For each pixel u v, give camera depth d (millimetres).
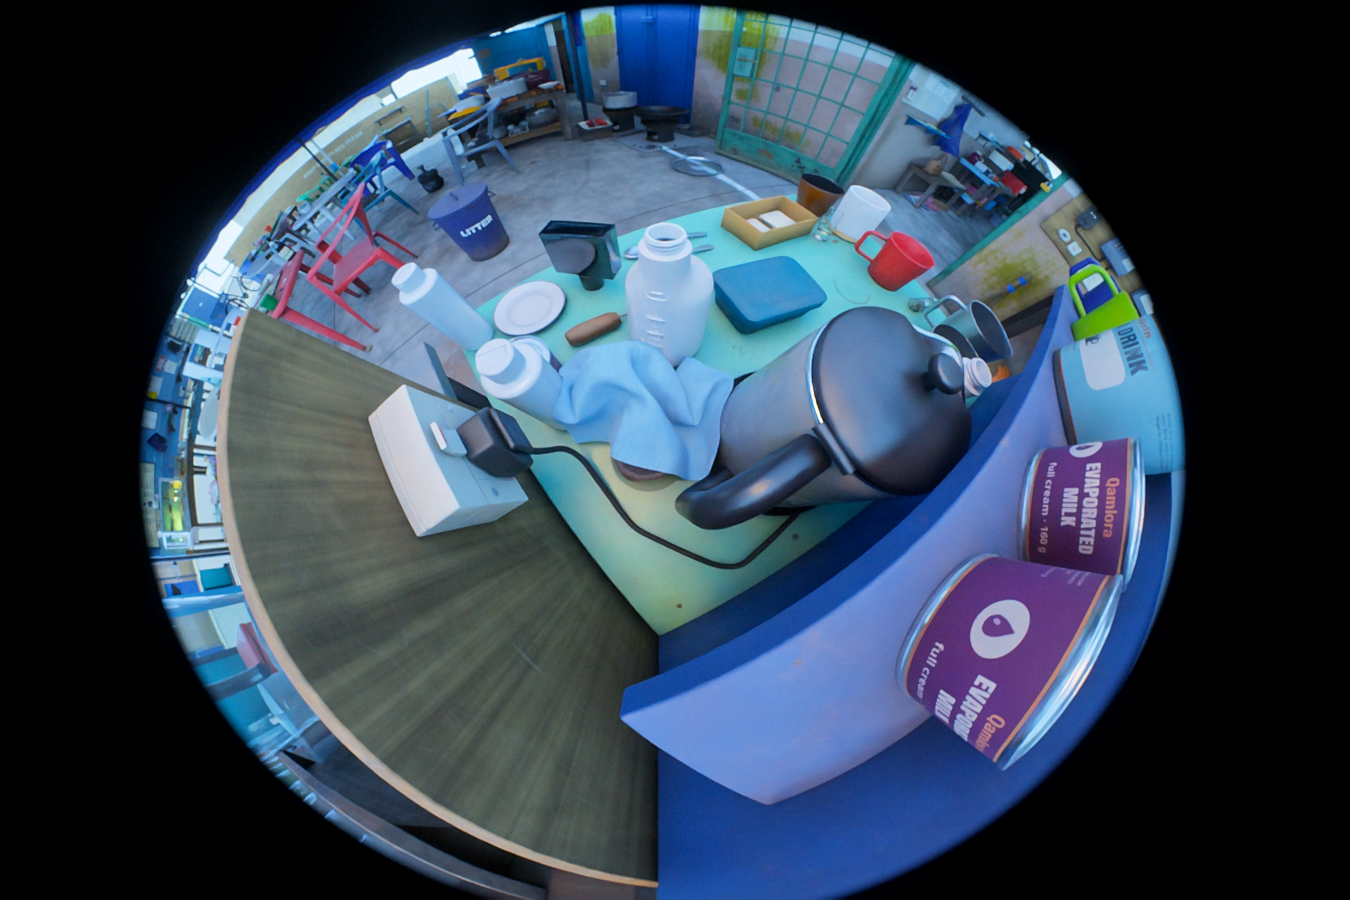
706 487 270
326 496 80
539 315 351
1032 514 64
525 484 317
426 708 61
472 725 71
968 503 72
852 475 136
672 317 236
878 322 127
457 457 151
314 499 73
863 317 128
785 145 1065
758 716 67
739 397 238
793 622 76
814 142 894
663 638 315
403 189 1327
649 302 218
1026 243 405
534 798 54
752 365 352
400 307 1197
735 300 300
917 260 303
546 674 137
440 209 767
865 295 364
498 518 209
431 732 53
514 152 1331
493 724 80
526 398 213
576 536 356
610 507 339
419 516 126
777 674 68
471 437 160
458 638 105
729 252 365
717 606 330
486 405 470
